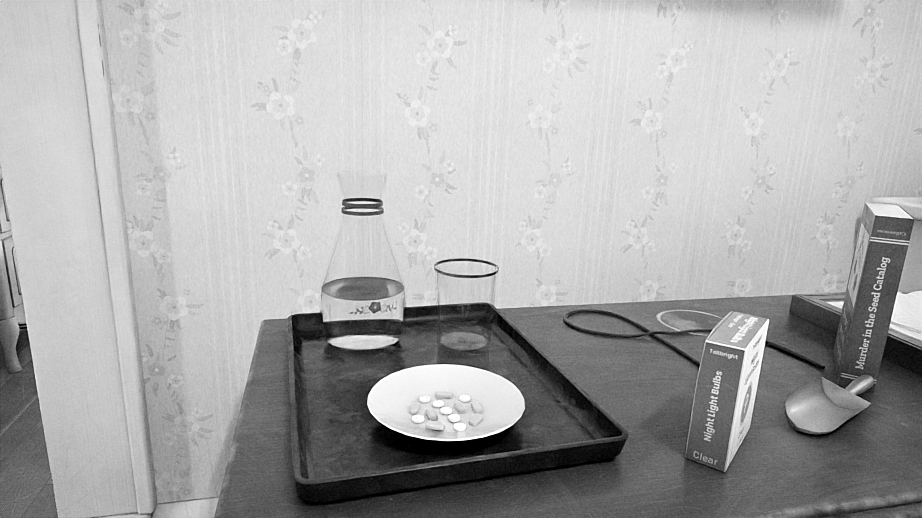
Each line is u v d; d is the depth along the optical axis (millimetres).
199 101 729
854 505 413
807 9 889
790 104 925
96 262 733
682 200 924
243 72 733
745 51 883
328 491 384
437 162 818
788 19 886
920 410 548
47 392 759
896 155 997
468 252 863
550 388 554
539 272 898
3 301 1592
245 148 756
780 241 987
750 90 902
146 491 816
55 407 766
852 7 906
